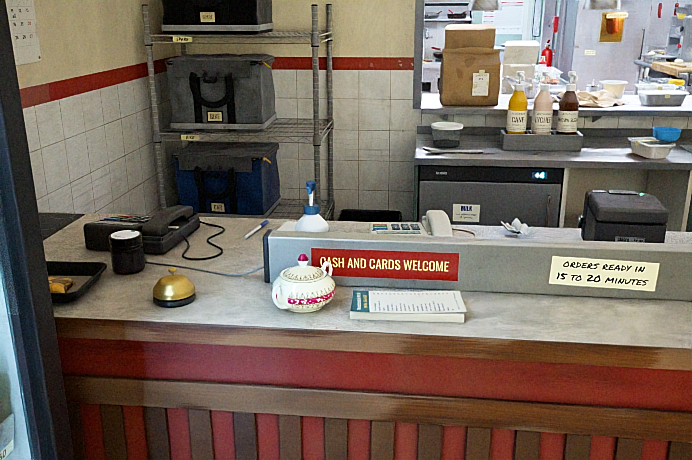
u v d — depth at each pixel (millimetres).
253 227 1817
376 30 3244
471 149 3005
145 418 1406
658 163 2748
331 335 1246
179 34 2924
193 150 3171
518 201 2883
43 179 2255
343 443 1370
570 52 8593
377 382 1328
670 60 7215
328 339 1249
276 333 1258
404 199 3483
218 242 1705
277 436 1394
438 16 8614
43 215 1920
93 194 2596
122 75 2811
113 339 1303
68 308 1342
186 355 1359
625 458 1306
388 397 1322
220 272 1516
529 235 1746
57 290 1388
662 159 2793
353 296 1342
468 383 1306
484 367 1292
